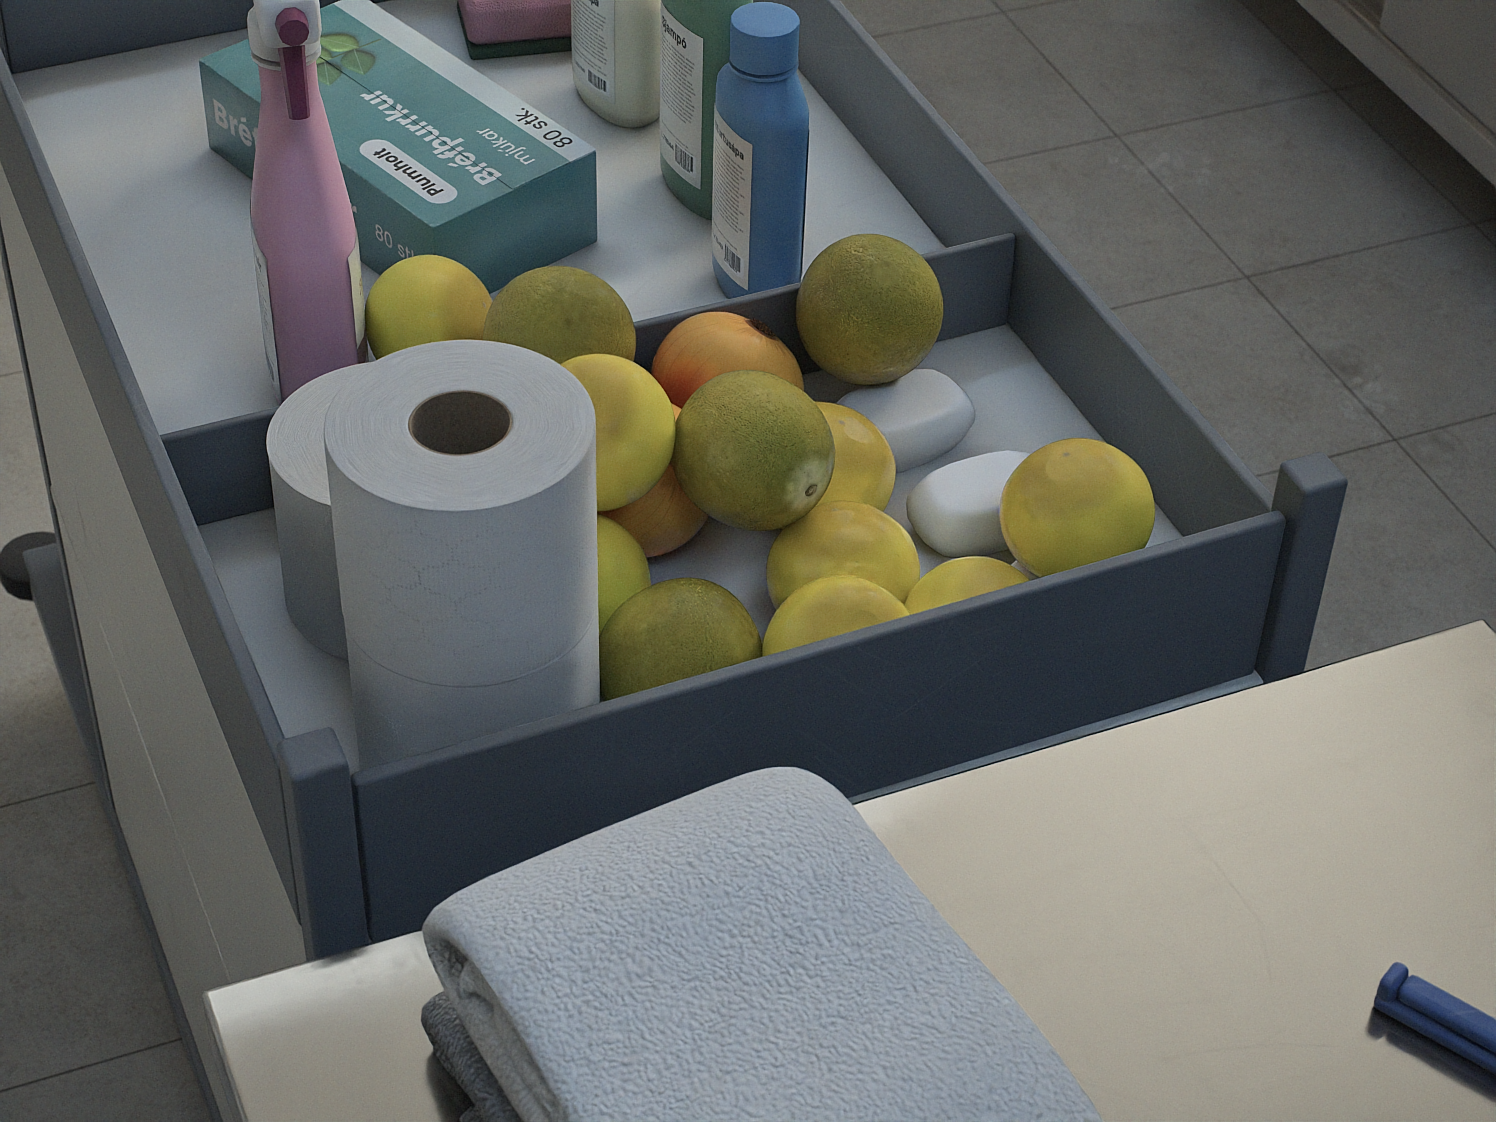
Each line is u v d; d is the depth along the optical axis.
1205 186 3.038
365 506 1.057
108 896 2.205
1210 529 1.193
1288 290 2.892
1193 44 3.272
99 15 1.630
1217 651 1.242
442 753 1.076
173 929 1.815
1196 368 2.783
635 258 1.505
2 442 2.638
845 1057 0.888
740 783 0.987
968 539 1.306
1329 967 1.057
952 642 1.158
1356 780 1.134
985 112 3.141
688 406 1.237
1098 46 3.261
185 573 1.195
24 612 2.457
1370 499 2.633
